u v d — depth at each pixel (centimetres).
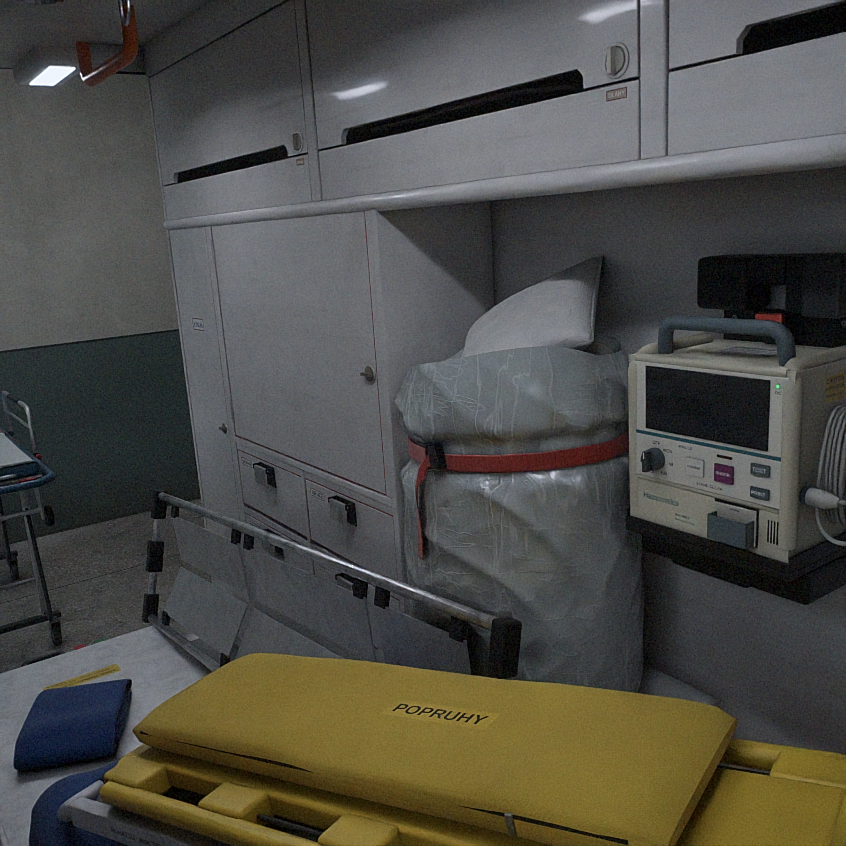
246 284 217.4
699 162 101.8
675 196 140.3
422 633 152.6
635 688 149.1
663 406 124.3
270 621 209.0
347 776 105.7
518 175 128.7
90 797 139.3
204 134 221.4
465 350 156.4
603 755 95.0
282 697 128.7
